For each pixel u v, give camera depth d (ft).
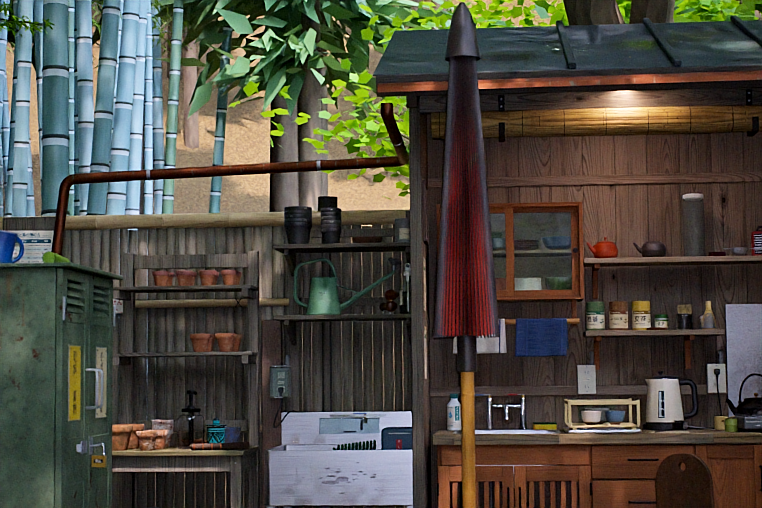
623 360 20.796
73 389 15.019
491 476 19.146
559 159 21.097
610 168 21.029
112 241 21.831
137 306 21.654
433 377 20.993
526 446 19.147
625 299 20.862
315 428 21.076
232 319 21.611
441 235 15.404
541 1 49.543
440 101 19.355
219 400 21.515
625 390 20.719
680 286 20.816
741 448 18.917
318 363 21.436
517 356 20.116
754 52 18.555
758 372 20.559
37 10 31.799
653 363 20.760
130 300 21.307
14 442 14.615
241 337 20.944
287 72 65.566
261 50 65.745
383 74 18.031
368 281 21.484
